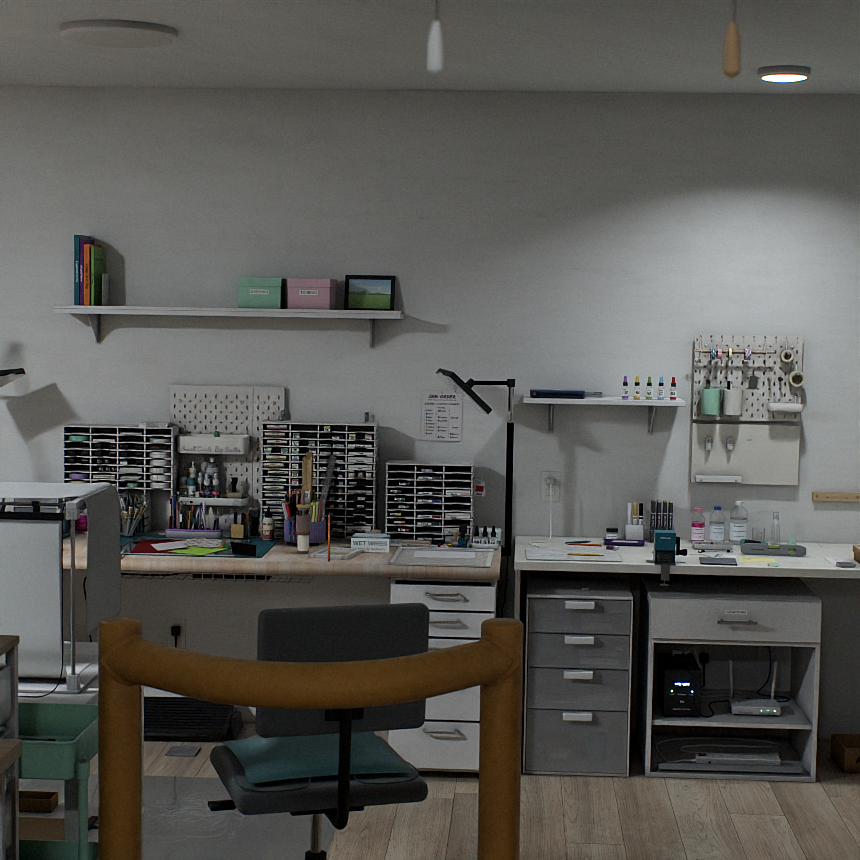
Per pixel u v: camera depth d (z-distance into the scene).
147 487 6.200
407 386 6.251
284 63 5.487
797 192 6.108
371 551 5.869
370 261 6.220
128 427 6.166
